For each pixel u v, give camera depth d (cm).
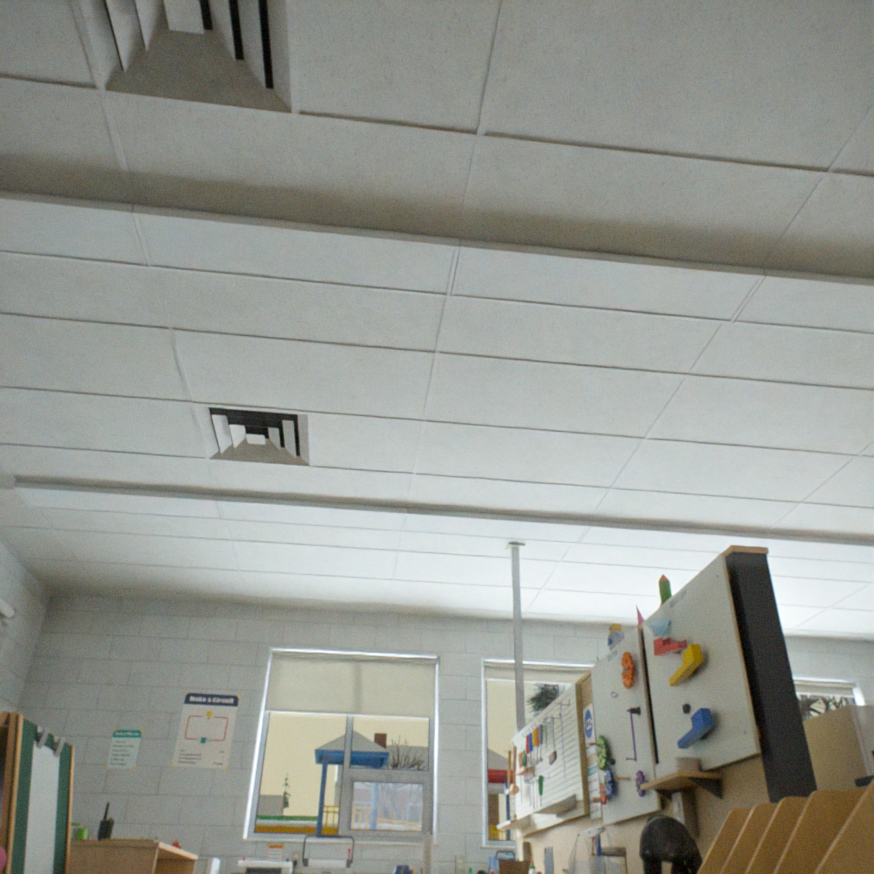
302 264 310.2
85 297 337.9
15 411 419.0
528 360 369.6
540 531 527.7
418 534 548.3
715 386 384.8
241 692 650.8
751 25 228.4
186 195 287.4
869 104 249.9
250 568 611.7
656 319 341.9
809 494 482.0
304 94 250.4
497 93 248.5
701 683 231.4
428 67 241.4
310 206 290.4
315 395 399.3
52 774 297.3
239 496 500.2
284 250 303.8
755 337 351.3
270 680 665.4
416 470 465.8
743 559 223.2
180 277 325.4
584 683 355.3
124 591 663.3
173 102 253.7
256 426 429.0
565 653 699.4
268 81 263.9
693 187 279.2
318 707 658.8
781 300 322.7
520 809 448.3
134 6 230.7
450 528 526.7
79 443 447.3
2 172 280.8
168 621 673.5
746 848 168.4
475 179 277.9
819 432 419.6
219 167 276.0
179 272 322.8
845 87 244.9
